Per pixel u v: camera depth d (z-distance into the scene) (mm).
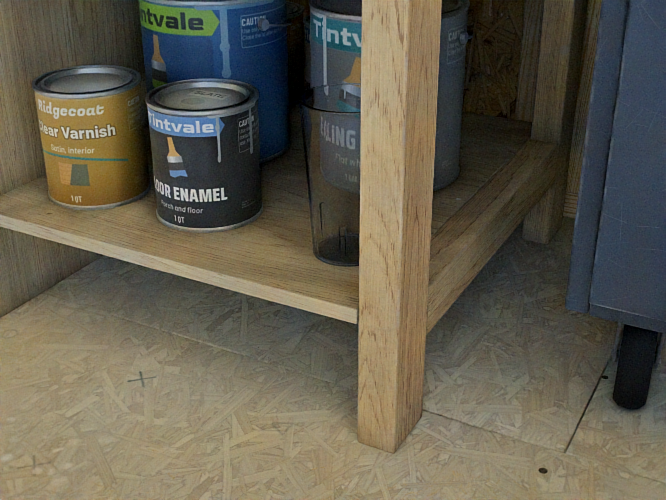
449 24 931
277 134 1087
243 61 1017
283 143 1105
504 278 1118
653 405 888
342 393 908
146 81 1078
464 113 1239
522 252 1180
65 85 949
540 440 841
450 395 904
